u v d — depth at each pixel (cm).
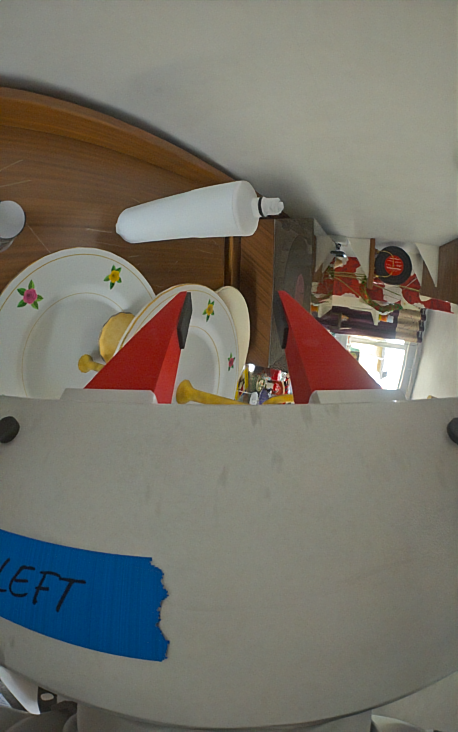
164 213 24.0
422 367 402.1
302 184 46.5
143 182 31.1
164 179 34.2
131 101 18.8
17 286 18.4
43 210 20.9
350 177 38.4
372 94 14.5
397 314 422.9
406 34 5.2
